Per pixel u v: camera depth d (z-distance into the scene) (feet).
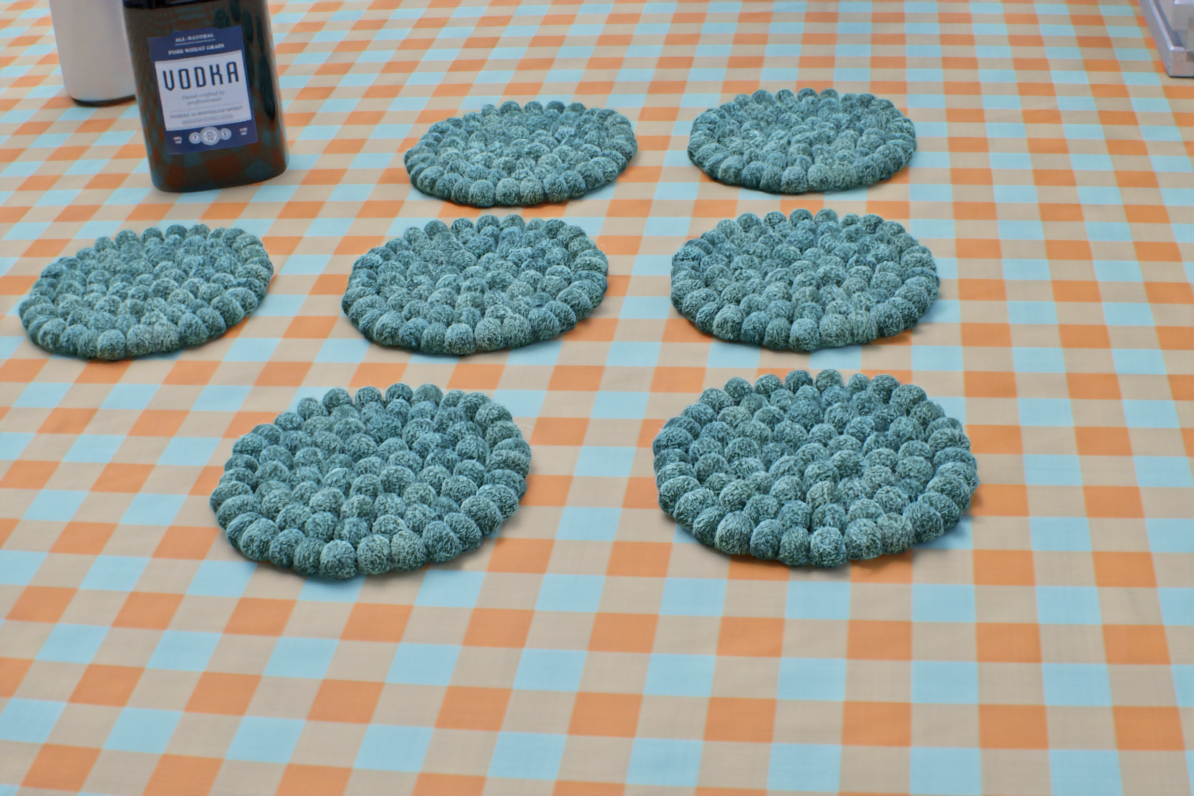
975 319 2.135
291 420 1.971
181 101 2.541
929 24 3.069
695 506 1.776
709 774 1.484
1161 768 1.443
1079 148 2.565
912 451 1.836
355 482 1.849
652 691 1.583
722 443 1.890
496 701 1.585
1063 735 1.490
